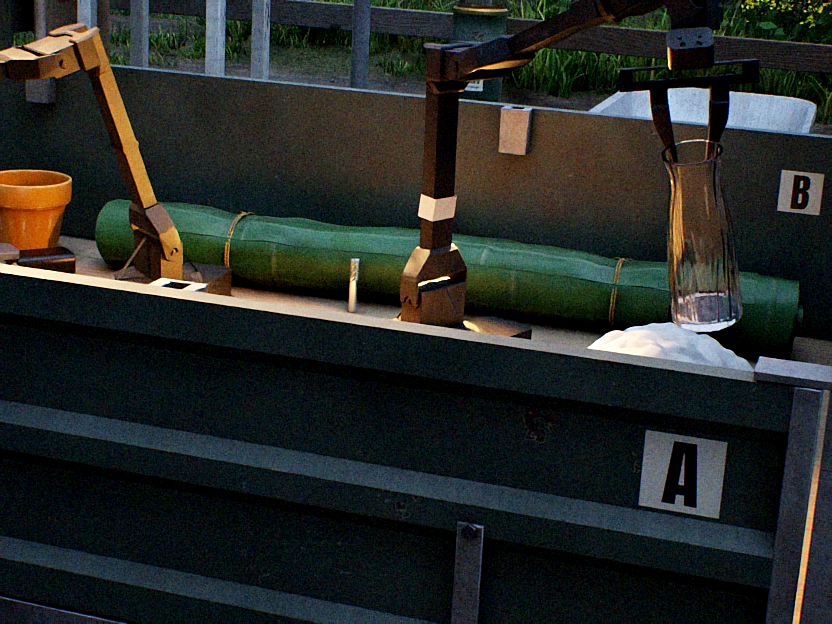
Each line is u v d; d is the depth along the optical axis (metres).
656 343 1.893
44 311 1.298
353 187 2.505
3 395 1.349
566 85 8.140
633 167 2.353
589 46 4.904
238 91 2.526
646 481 1.181
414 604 1.272
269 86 2.507
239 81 2.521
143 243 2.157
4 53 1.971
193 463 1.290
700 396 1.138
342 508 1.256
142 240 2.145
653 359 1.163
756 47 4.744
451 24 5.027
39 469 1.356
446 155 1.923
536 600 1.236
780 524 1.142
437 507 1.229
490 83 3.818
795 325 2.178
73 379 1.322
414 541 1.257
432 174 1.916
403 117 2.449
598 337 2.276
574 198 2.394
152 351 1.290
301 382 1.254
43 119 2.653
